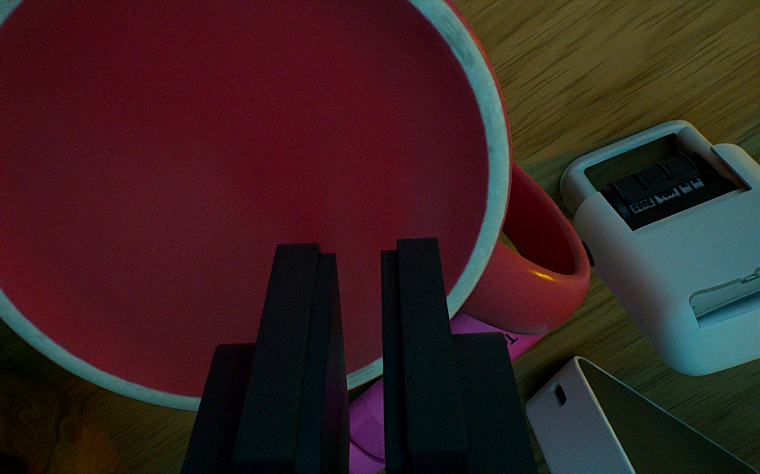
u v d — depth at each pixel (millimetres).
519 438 81
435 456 68
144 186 116
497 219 124
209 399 88
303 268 95
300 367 79
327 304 91
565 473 237
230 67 109
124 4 103
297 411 74
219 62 108
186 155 114
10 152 111
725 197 194
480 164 119
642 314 180
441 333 83
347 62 111
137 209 117
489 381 88
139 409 256
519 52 214
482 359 92
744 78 226
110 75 107
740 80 226
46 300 122
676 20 215
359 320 132
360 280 128
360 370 135
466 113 115
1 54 103
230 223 120
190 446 82
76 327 125
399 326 86
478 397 86
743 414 292
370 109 114
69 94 108
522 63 215
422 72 112
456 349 94
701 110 229
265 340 83
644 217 200
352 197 121
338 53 110
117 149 113
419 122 116
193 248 122
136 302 125
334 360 93
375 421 252
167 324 128
